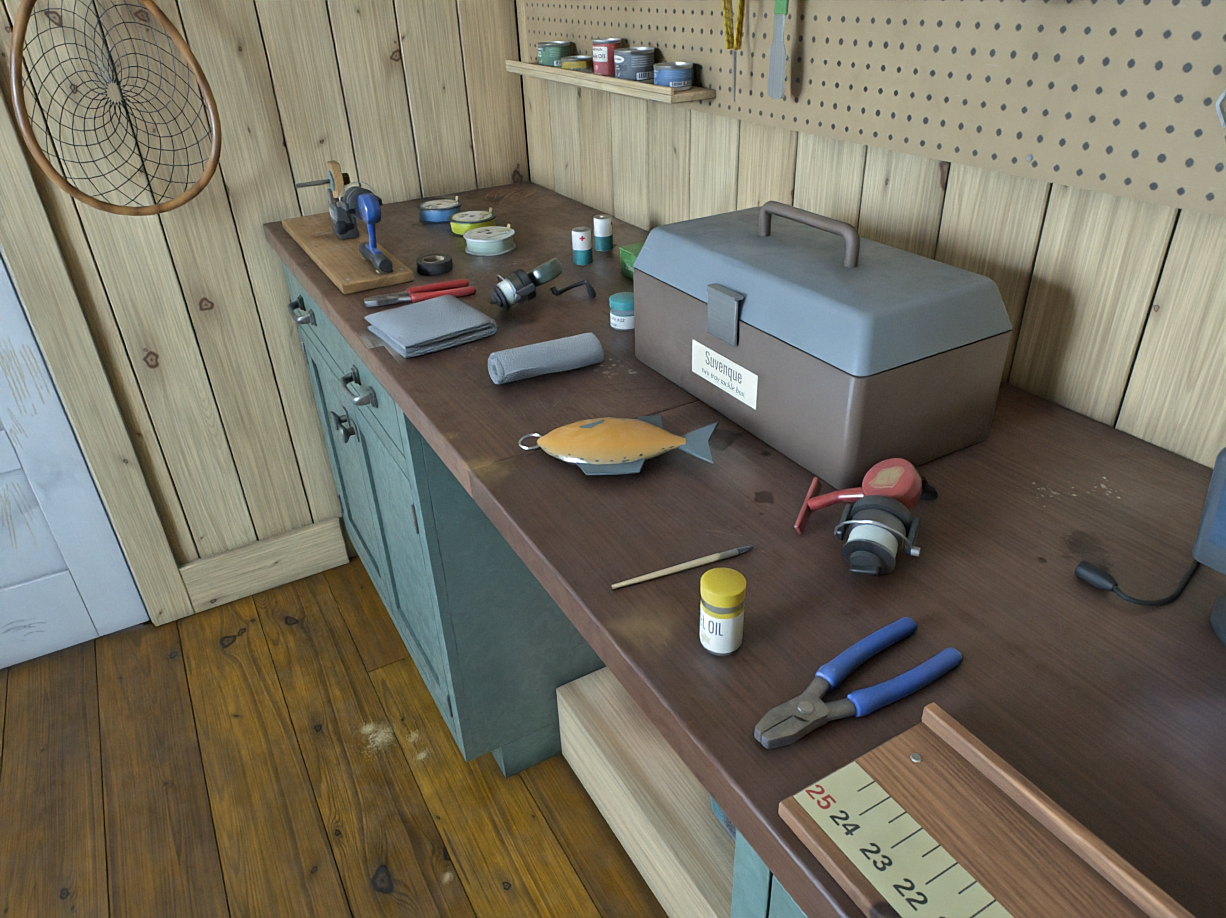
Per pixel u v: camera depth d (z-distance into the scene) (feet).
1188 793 1.708
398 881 4.772
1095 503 2.596
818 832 1.619
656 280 3.310
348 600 6.917
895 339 2.511
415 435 3.976
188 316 5.921
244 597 7.000
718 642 2.062
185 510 6.499
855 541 2.262
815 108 3.726
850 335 2.498
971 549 2.422
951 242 3.391
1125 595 2.190
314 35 5.566
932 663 1.984
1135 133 2.594
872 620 2.181
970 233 3.302
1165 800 1.696
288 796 5.292
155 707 5.980
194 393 6.161
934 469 2.799
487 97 6.296
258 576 6.974
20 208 5.128
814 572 2.358
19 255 5.227
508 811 5.140
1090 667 2.013
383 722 5.784
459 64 6.097
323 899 4.696
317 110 5.766
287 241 5.467
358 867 4.856
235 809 5.224
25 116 4.777
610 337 3.878
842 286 2.674
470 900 4.660
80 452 5.954
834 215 3.916
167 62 5.235
